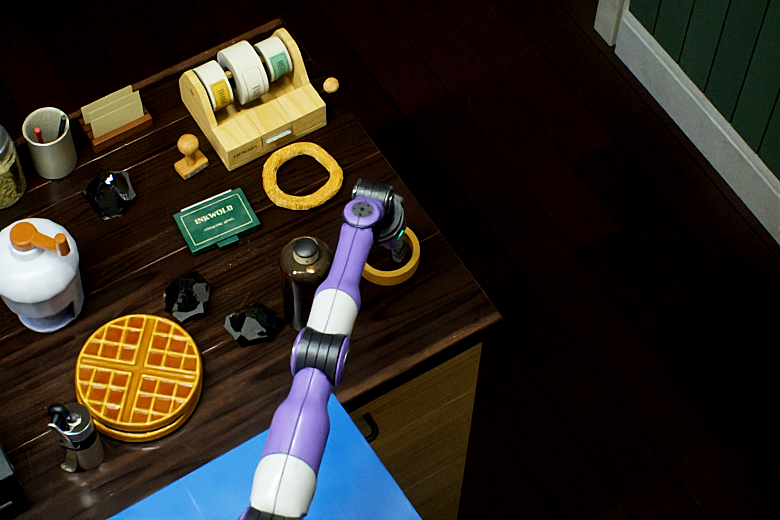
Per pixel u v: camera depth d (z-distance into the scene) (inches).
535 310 126.04
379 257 86.16
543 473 118.19
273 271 85.63
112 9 143.38
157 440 79.99
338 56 140.30
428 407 91.35
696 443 119.55
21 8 143.51
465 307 84.46
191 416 80.77
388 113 136.81
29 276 78.24
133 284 85.11
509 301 126.48
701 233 130.18
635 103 137.66
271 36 91.37
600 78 139.17
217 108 88.56
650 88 137.86
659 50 133.69
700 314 125.88
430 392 89.69
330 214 87.69
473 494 117.23
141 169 89.31
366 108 137.09
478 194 132.18
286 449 67.10
